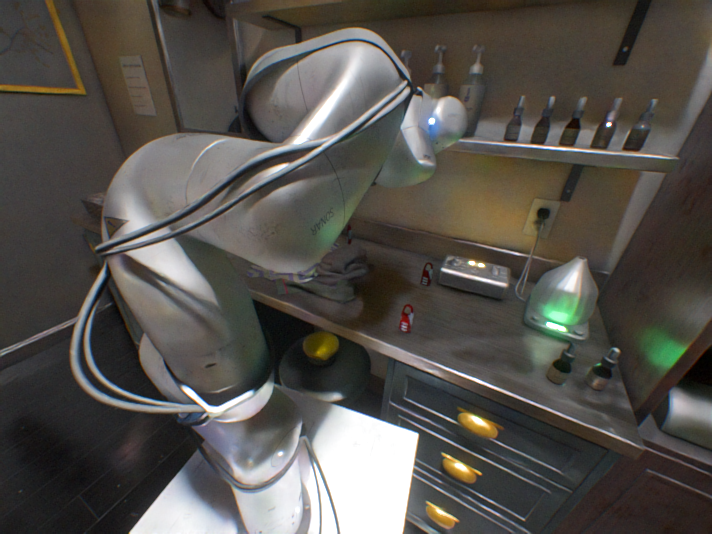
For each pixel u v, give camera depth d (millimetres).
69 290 1783
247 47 1110
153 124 1573
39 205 1570
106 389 1529
